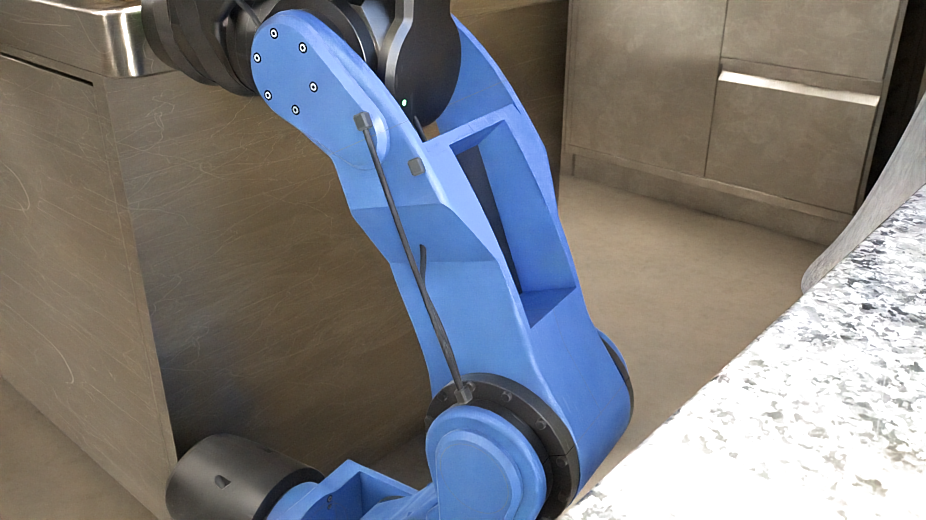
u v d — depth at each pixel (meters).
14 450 1.592
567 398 0.658
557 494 0.659
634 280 2.251
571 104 2.827
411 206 0.614
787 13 2.250
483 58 0.701
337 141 0.617
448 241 0.628
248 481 0.991
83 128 0.984
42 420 1.678
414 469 1.544
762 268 2.320
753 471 0.205
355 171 0.631
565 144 2.900
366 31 0.617
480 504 0.664
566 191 2.865
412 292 0.683
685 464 0.207
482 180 0.706
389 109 0.592
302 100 0.621
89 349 1.228
